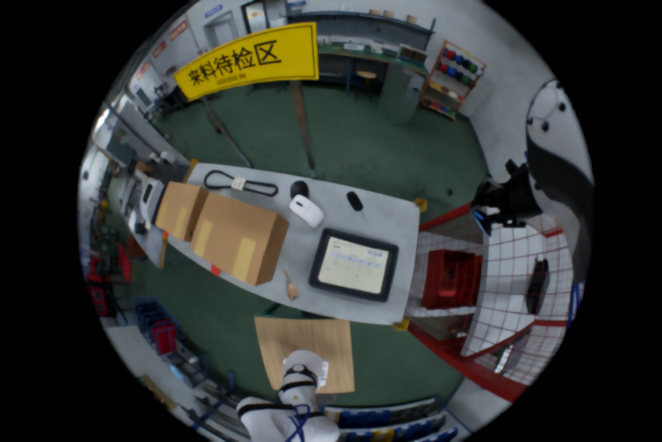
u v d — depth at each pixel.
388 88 1.533
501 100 1.053
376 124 1.901
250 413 0.087
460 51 0.927
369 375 1.003
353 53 1.351
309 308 0.451
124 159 0.346
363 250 0.507
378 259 0.498
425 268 0.776
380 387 0.932
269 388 0.880
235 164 1.673
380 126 1.892
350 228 0.534
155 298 1.008
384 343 1.132
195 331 1.016
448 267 0.771
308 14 0.968
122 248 0.982
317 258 0.485
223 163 1.682
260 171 0.595
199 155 1.745
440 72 1.536
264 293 0.459
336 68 2.108
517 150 1.013
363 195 0.571
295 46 0.137
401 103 1.495
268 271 0.427
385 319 0.441
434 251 0.744
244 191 0.568
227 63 0.148
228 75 0.177
